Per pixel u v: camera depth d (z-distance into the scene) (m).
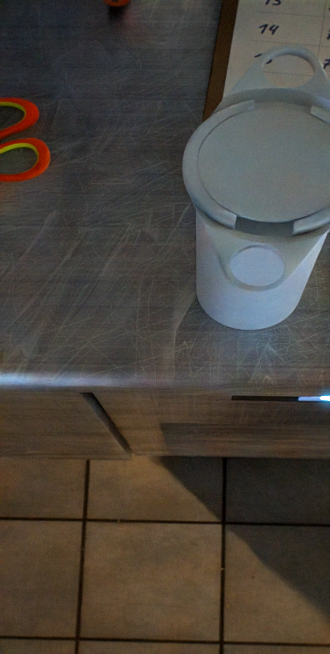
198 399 0.880
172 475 1.594
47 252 0.750
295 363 0.723
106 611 1.541
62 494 1.590
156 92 0.783
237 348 0.727
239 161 0.493
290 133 0.497
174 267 0.745
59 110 0.781
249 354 0.725
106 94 0.784
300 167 0.492
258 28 0.792
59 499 1.588
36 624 1.538
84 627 1.535
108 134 0.775
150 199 0.760
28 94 0.785
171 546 1.564
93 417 0.959
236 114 0.501
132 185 0.763
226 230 0.487
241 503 1.580
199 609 1.538
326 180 0.490
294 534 1.565
